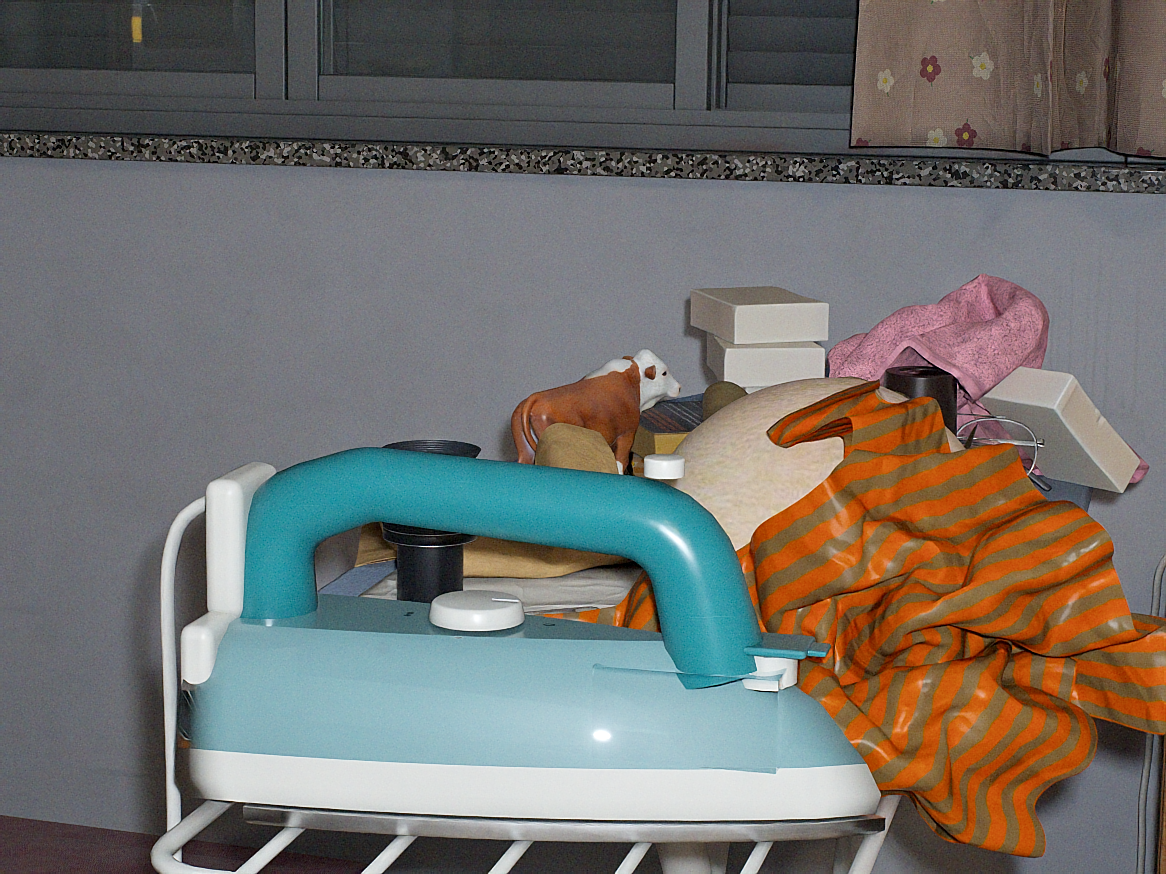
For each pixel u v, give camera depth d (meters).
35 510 2.273
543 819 0.965
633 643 0.975
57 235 2.222
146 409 2.229
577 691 0.963
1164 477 2.021
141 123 2.206
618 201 2.093
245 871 0.929
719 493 1.133
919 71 1.934
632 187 2.088
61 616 2.284
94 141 2.171
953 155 2.039
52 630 2.289
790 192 2.056
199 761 0.978
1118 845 2.081
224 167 2.173
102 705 2.289
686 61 2.089
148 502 2.244
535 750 0.960
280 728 0.971
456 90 2.142
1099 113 1.945
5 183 2.226
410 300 2.152
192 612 2.251
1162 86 1.828
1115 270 2.003
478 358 2.146
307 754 0.969
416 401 2.166
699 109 2.093
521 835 0.960
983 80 1.916
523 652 0.972
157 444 2.232
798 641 0.971
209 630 0.978
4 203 2.229
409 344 2.159
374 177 2.141
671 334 2.101
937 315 1.535
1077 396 1.468
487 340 2.141
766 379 1.572
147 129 2.206
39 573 2.282
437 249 2.138
